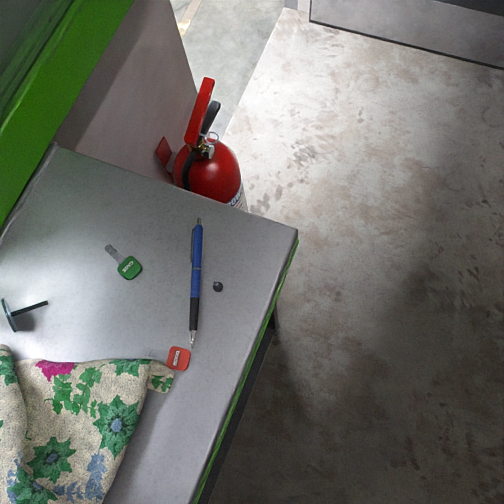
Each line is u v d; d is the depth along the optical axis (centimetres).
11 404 38.0
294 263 143.1
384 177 149.7
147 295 43.9
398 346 132.4
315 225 146.5
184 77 88.7
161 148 86.4
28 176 48.3
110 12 51.8
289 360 133.8
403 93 159.2
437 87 158.7
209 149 78.5
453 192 146.0
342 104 159.9
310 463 124.6
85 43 49.6
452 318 133.6
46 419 40.4
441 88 158.5
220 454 116.3
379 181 149.4
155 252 45.2
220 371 41.0
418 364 130.4
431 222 143.5
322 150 154.8
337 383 130.6
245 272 43.8
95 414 39.6
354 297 138.0
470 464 121.2
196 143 76.1
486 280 136.2
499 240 139.7
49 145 50.3
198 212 46.2
